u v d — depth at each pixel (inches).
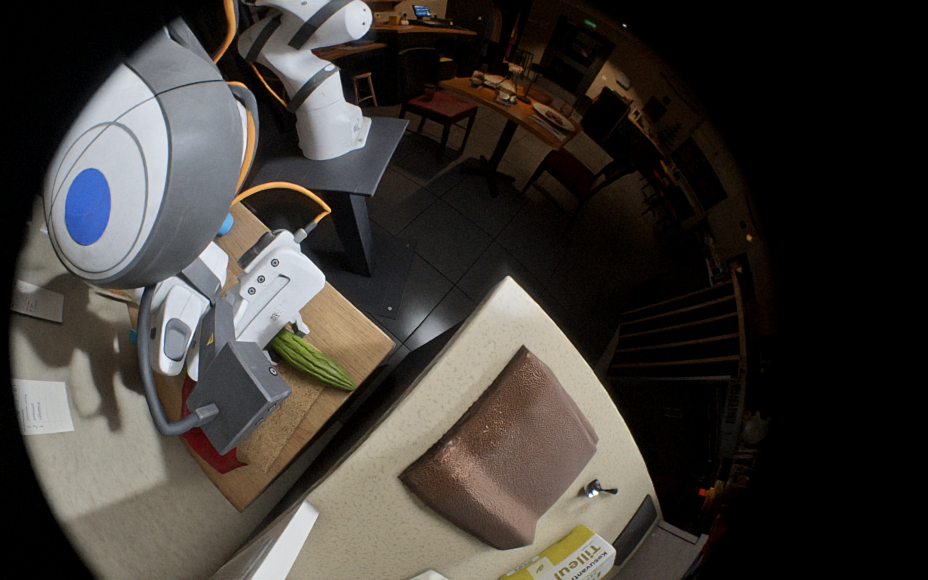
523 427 6.25
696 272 19.94
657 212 59.28
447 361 6.85
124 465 4.65
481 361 6.86
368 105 59.14
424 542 6.01
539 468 6.07
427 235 50.76
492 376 6.81
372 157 15.95
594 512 5.92
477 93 23.86
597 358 47.55
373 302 48.09
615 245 52.70
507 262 50.25
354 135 15.44
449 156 54.72
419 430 6.59
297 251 8.09
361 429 10.03
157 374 11.49
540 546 5.80
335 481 6.33
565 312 48.96
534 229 51.81
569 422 6.23
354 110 13.42
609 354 44.85
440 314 48.42
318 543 5.92
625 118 41.66
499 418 6.34
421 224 51.13
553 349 6.93
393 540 6.02
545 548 5.76
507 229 51.50
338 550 5.90
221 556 5.98
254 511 11.68
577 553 4.27
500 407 6.43
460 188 52.92
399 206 51.76
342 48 26.91
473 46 37.82
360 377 11.80
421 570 5.77
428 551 5.94
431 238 50.67
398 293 48.38
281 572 2.81
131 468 5.07
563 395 6.36
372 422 8.80
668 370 22.56
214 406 3.98
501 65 52.99
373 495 6.28
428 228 51.01
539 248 51.06
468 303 48.80
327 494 6.25
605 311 49.31
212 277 5.35
